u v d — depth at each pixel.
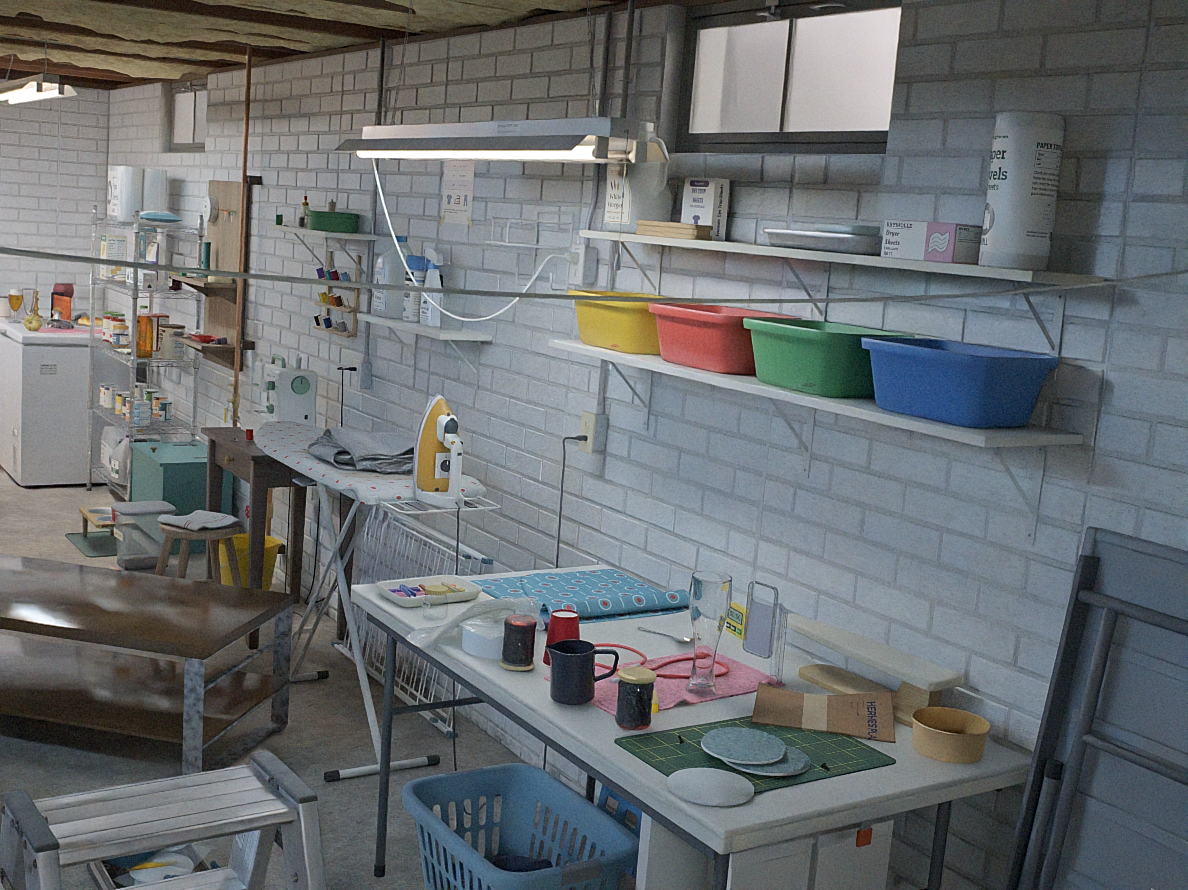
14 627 3.906
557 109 4.055
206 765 4.085
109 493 7.570
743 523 3.371
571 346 3.509
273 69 6.050
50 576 4.349
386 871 3.524
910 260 2.615
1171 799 2.290
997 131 2.484
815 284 3.137
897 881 2.961
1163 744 2.307
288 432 4.640
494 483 4.429
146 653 5.024
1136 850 2.332
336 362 5.521
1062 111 2.558
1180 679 2.293
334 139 5.481
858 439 3.029
